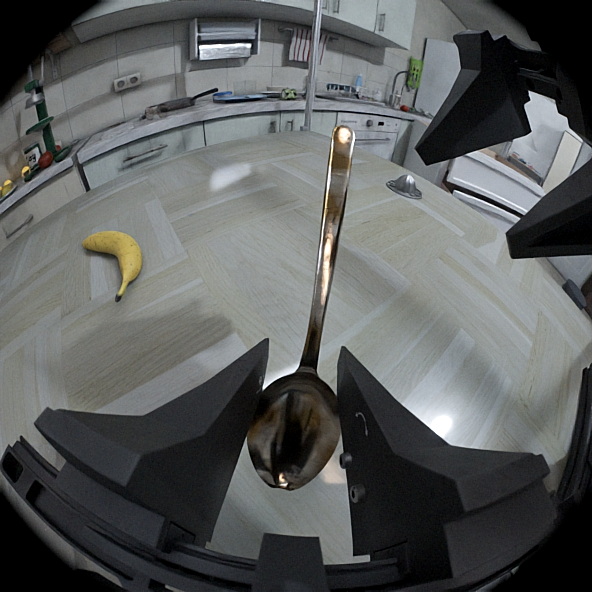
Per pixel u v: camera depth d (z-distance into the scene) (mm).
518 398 176
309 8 560
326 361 209
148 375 185
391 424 52
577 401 153
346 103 913
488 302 267
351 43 1050
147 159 626
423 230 360
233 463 66
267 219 342
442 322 242
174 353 202
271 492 135
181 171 472
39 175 365
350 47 1078
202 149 584
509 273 316
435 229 368
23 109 306
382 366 207
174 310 232
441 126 70
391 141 1276
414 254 315
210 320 228
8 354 154
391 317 243
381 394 65
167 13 395
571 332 236
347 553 101
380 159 593
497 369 202
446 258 318
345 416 78
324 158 542
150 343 205
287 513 125
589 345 215
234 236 313
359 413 65
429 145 77
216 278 263
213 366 198
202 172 462
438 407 180
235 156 530
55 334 192
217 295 248
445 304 259
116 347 197
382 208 391
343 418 79
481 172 785
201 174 454
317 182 438
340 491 137
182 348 206
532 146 2510
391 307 251
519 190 767
